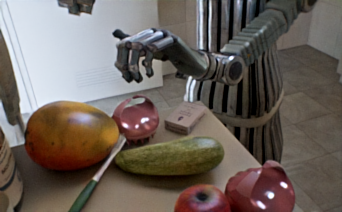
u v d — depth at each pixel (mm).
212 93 1031
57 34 2133
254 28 778
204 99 1029
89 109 537
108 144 538
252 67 967
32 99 2339
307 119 2102
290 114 2159
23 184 542
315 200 1562
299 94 2356
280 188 440
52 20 2082
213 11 913
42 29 2090
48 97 2321
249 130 1018
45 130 503
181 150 502
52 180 546
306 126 2042
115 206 493
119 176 545
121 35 625
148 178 537
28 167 577
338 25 2699
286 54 2927
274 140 1100
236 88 969
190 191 427
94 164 573
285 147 1890
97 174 515
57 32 2127
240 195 420
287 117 2133
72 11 476
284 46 3007
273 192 431
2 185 450
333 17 2727
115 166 566
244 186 418
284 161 1795
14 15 2003
